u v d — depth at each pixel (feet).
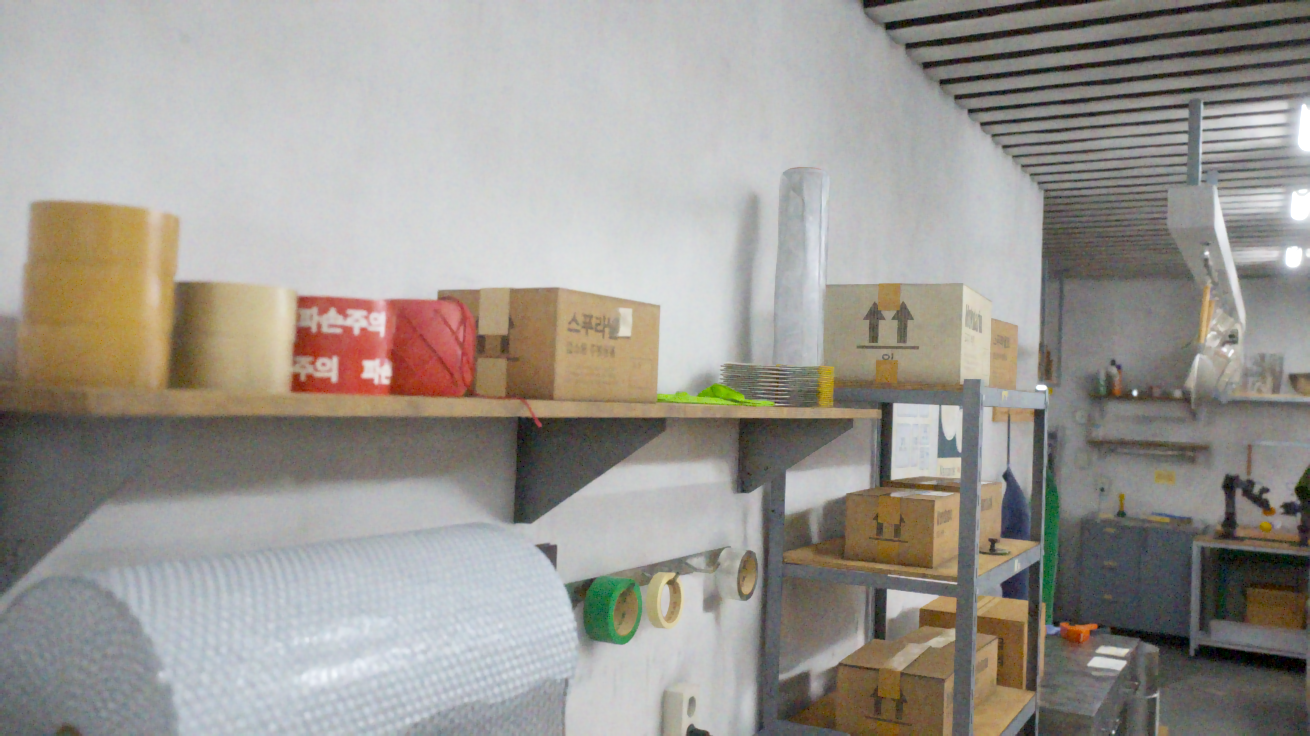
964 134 12.919
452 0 4.889
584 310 4.446
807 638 8.862
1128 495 27.568
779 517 7.978
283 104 4.073
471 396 4.514
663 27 6.565
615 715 6.263
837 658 9.496
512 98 5.288
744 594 7.260
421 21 4.716
